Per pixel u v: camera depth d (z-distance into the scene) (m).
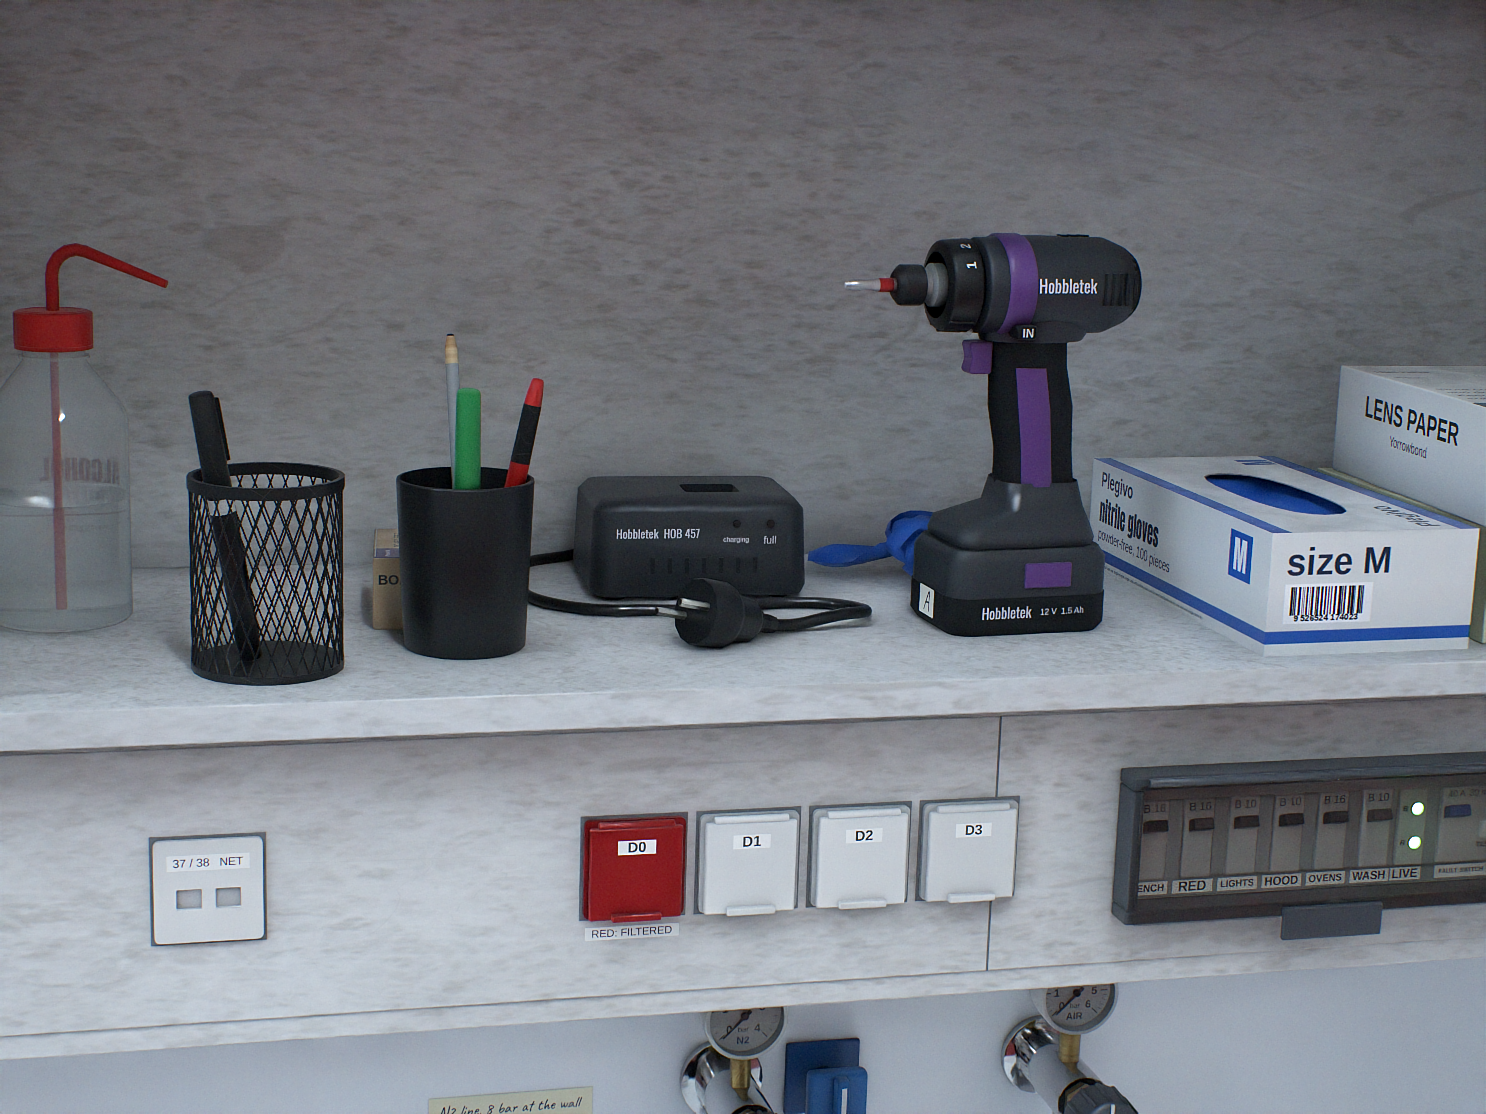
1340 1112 1.569
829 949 1.253
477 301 1.411
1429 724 1.314
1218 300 1.528
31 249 1.343
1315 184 1.527
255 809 1.161
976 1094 1.499
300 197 1.373
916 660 1.236
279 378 1.392
